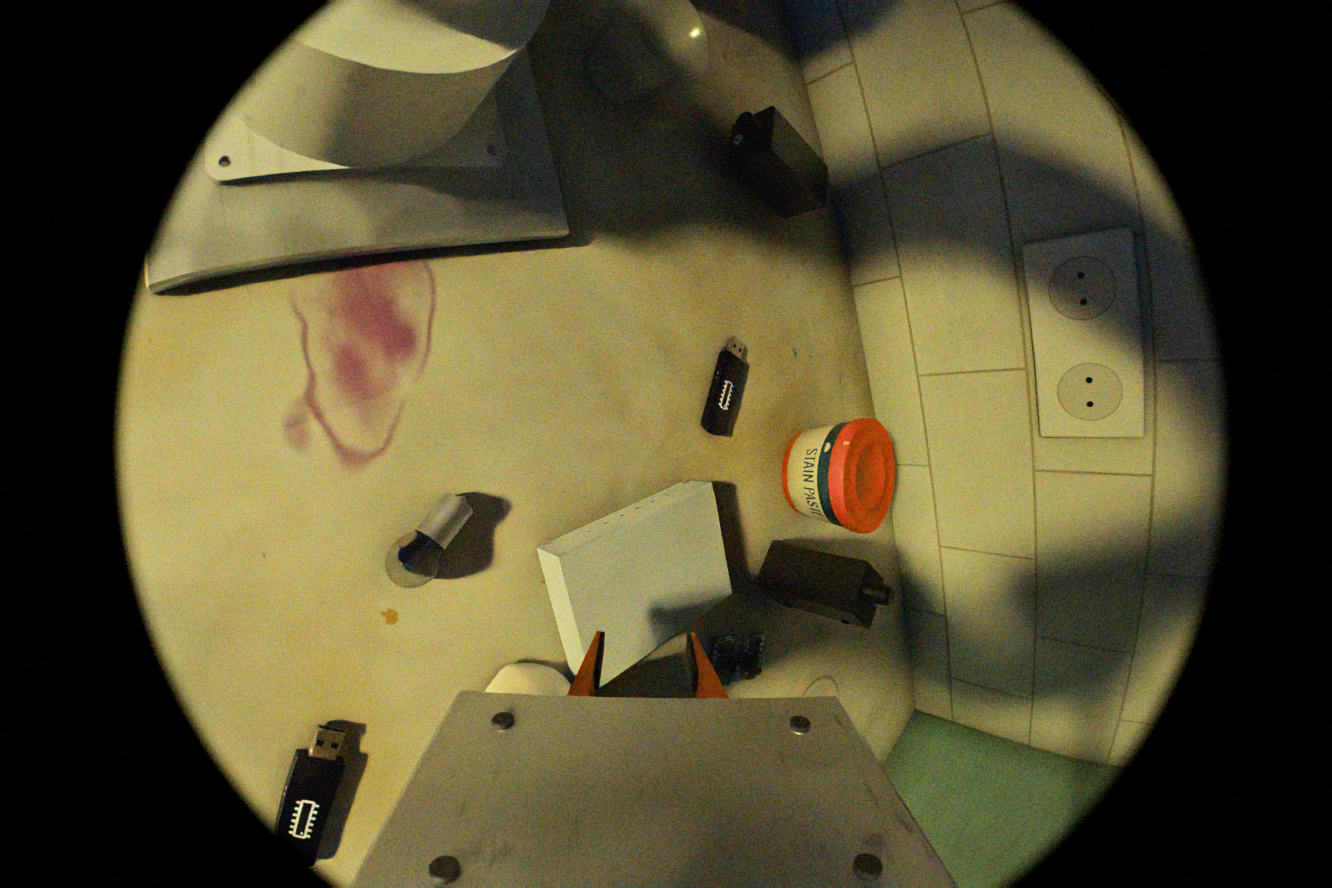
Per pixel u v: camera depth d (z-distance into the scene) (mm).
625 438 296
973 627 536
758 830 96
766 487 393
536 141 240
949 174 385
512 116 230
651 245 307
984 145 357
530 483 254
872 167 427
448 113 168
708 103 341
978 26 318
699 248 337
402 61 129
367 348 201
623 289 293
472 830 91
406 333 211
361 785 196
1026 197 352
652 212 307
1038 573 460
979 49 327
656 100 308
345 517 196
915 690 635
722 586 320
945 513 511
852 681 504
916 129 388
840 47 398
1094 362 356
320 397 189
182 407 155
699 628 342
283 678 178
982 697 561
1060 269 349
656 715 135
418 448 217
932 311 443
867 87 399
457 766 109
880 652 549
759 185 358
